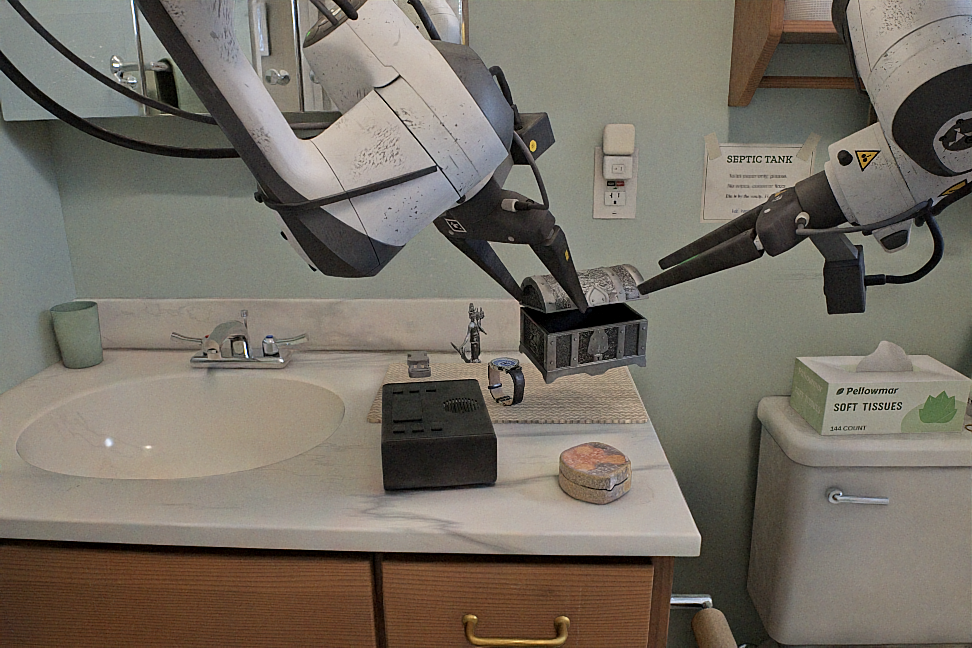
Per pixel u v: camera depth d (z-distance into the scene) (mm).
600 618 728
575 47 1080
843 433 1048
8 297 1059
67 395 1029
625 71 1087
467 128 458
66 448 1001
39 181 1128
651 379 1233
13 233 1068
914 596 1102
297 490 768
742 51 1017
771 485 1147
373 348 1215
